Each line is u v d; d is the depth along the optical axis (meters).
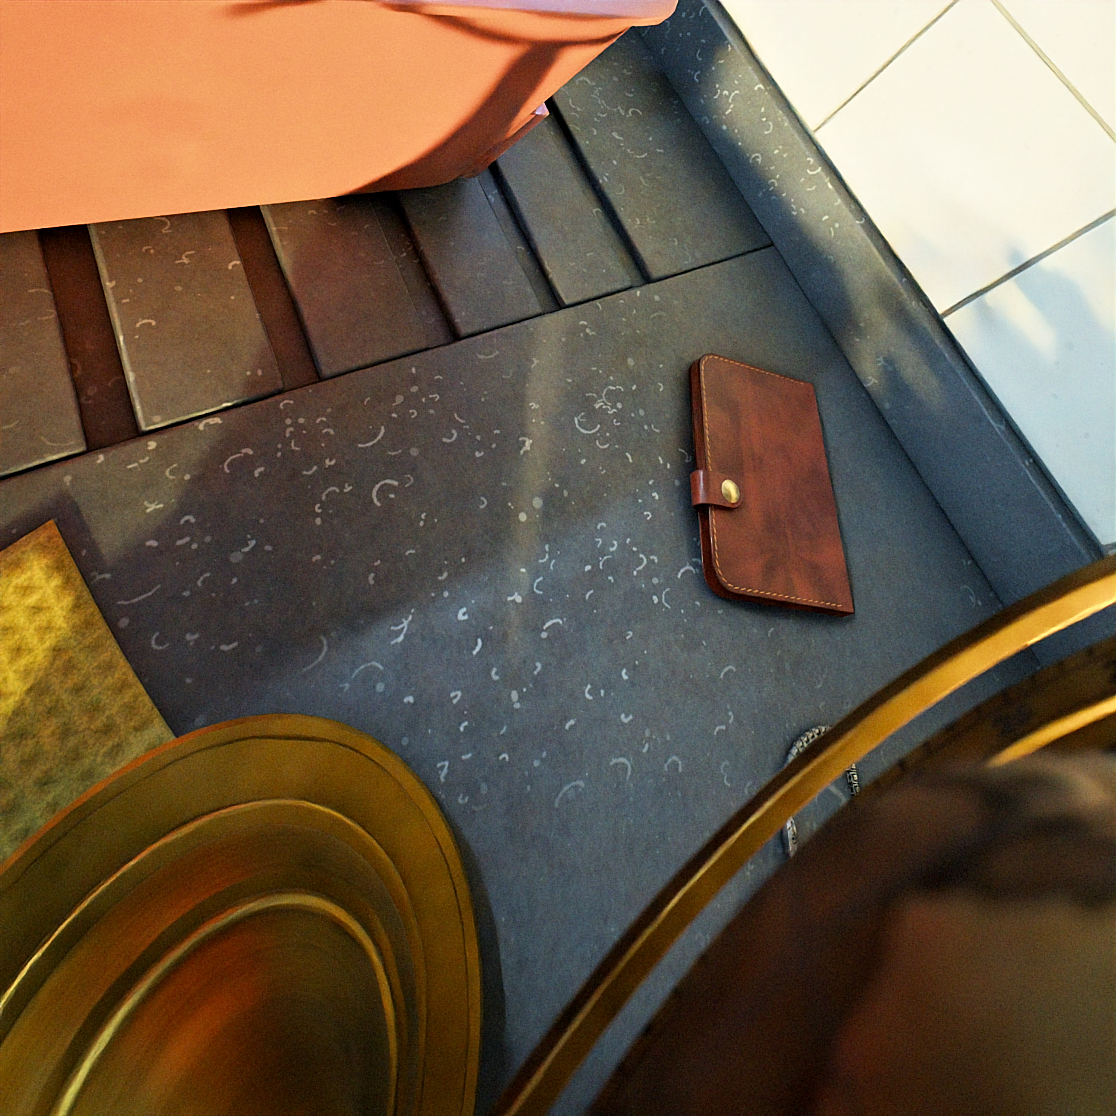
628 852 0.258
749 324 0.442
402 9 0.224
